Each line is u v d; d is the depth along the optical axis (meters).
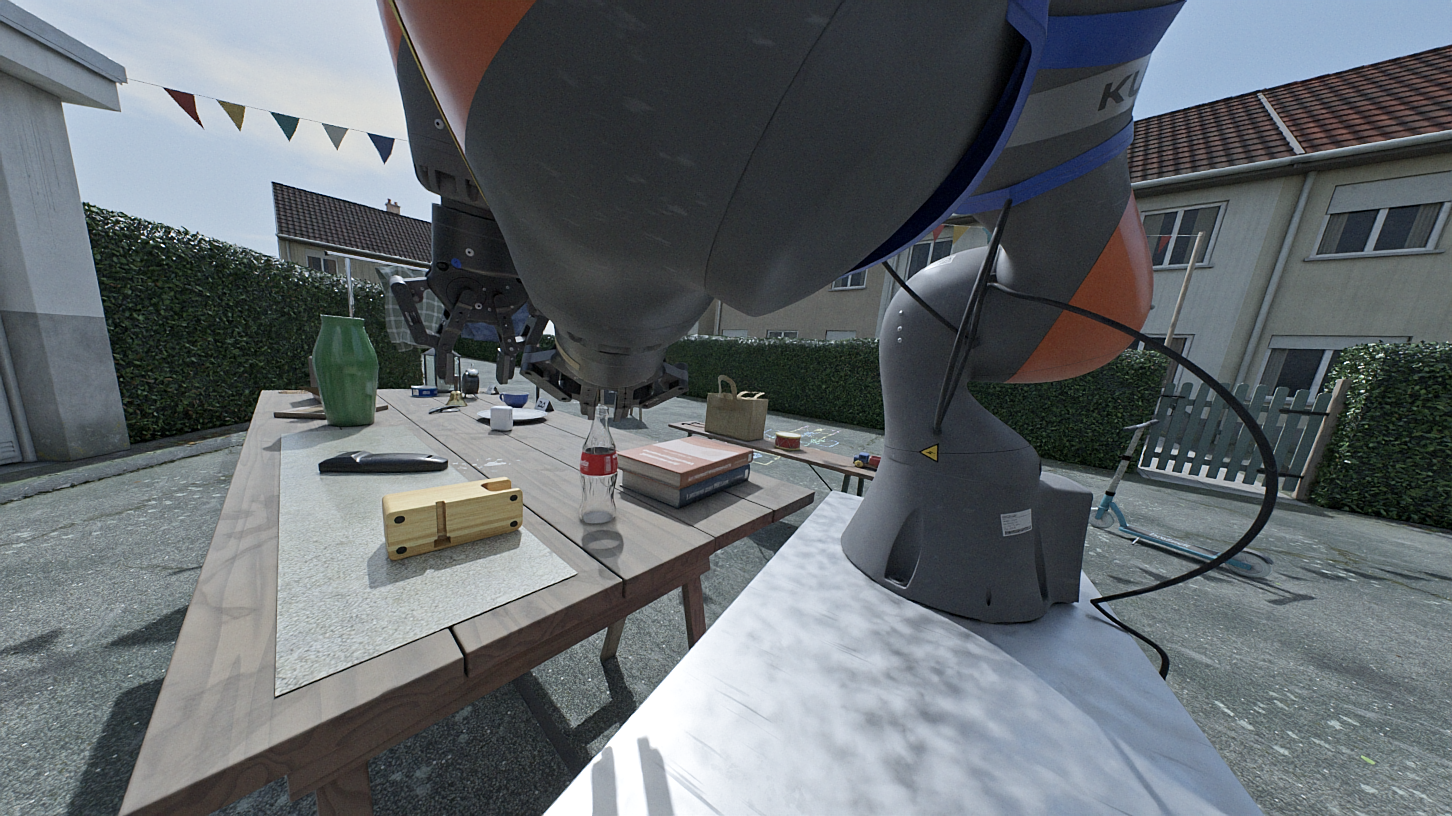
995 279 0.384
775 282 0.099
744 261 0.095
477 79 0.078
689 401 7.737
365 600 0.338
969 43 0.067
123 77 2.213
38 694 0.912
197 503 1.914
